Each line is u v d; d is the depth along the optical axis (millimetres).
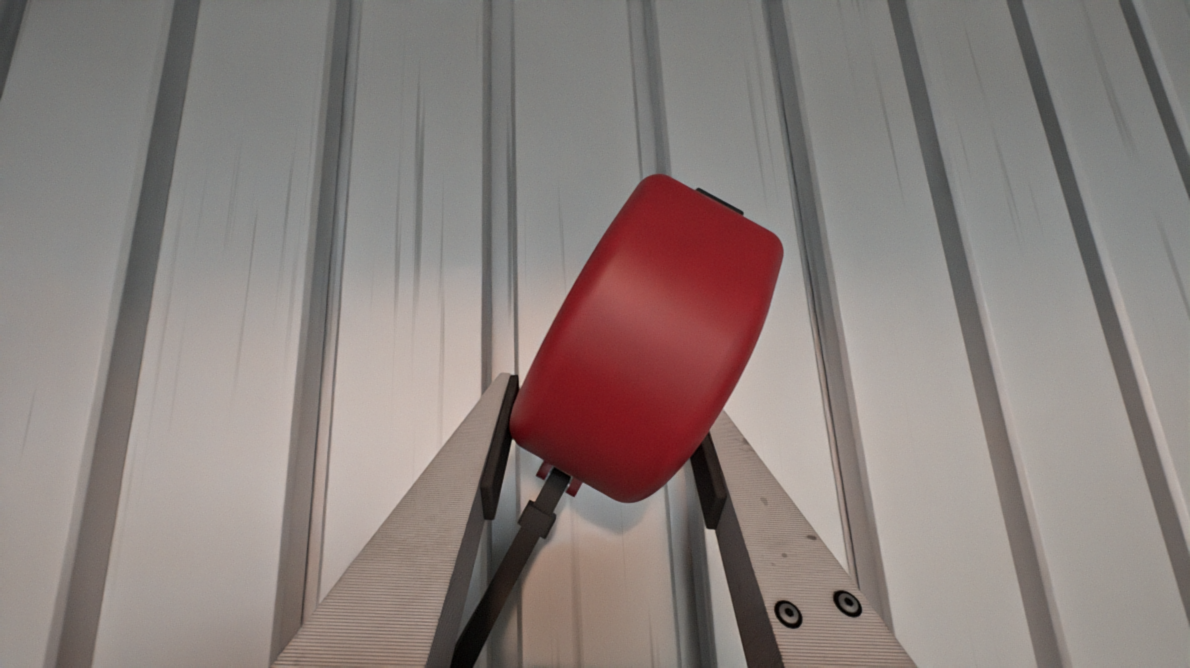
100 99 138
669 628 120
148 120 138
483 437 84
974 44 172
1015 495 139
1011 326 147
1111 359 155
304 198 136
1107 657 128
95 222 130
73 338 123
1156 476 145
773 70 176
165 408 121
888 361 141
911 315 145
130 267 130
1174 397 147
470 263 137
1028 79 170
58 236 128
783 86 171
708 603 122
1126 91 173
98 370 122
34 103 136
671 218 77
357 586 59
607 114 152
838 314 144
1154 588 133
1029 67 179
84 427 118
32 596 109
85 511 116
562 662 116
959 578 129
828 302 147
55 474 115
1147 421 146
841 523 130
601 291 70
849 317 143
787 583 63
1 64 143
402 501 71
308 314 131
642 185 83
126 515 115
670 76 157
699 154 151
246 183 136
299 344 127
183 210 133
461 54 152
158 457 118
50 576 110
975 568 130
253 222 134
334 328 141
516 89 151
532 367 75
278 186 137
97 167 133
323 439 134
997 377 144
